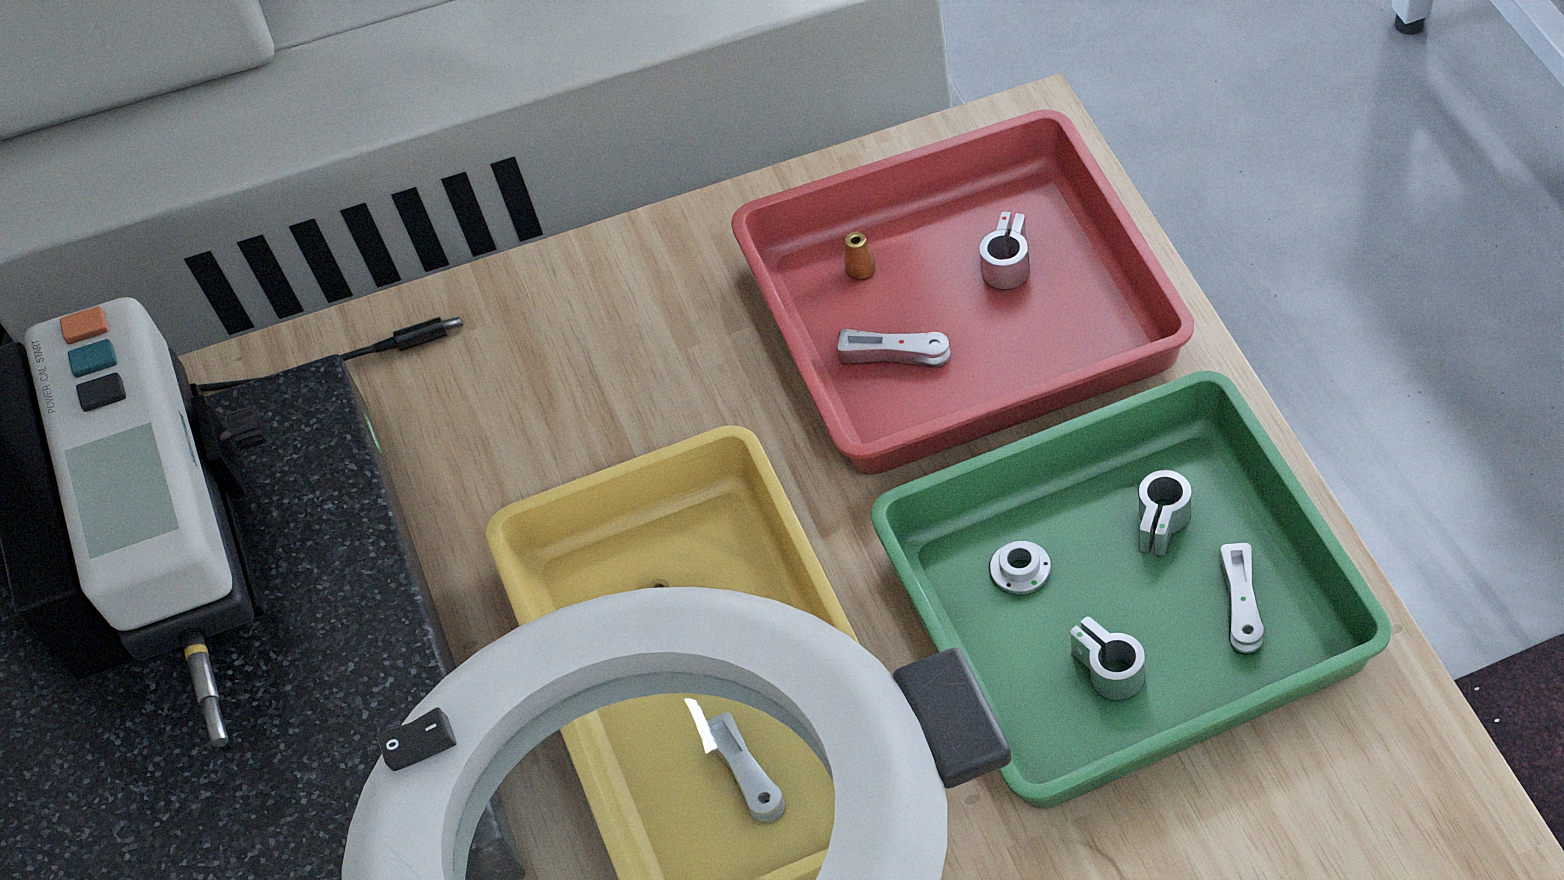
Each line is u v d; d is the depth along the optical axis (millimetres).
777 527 1008
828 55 1285
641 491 1018
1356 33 2506
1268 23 2513
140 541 849
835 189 1118
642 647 578
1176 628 998
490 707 565
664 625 580
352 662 924
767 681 574
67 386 893
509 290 1113
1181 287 1124
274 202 1183
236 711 909
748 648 578
